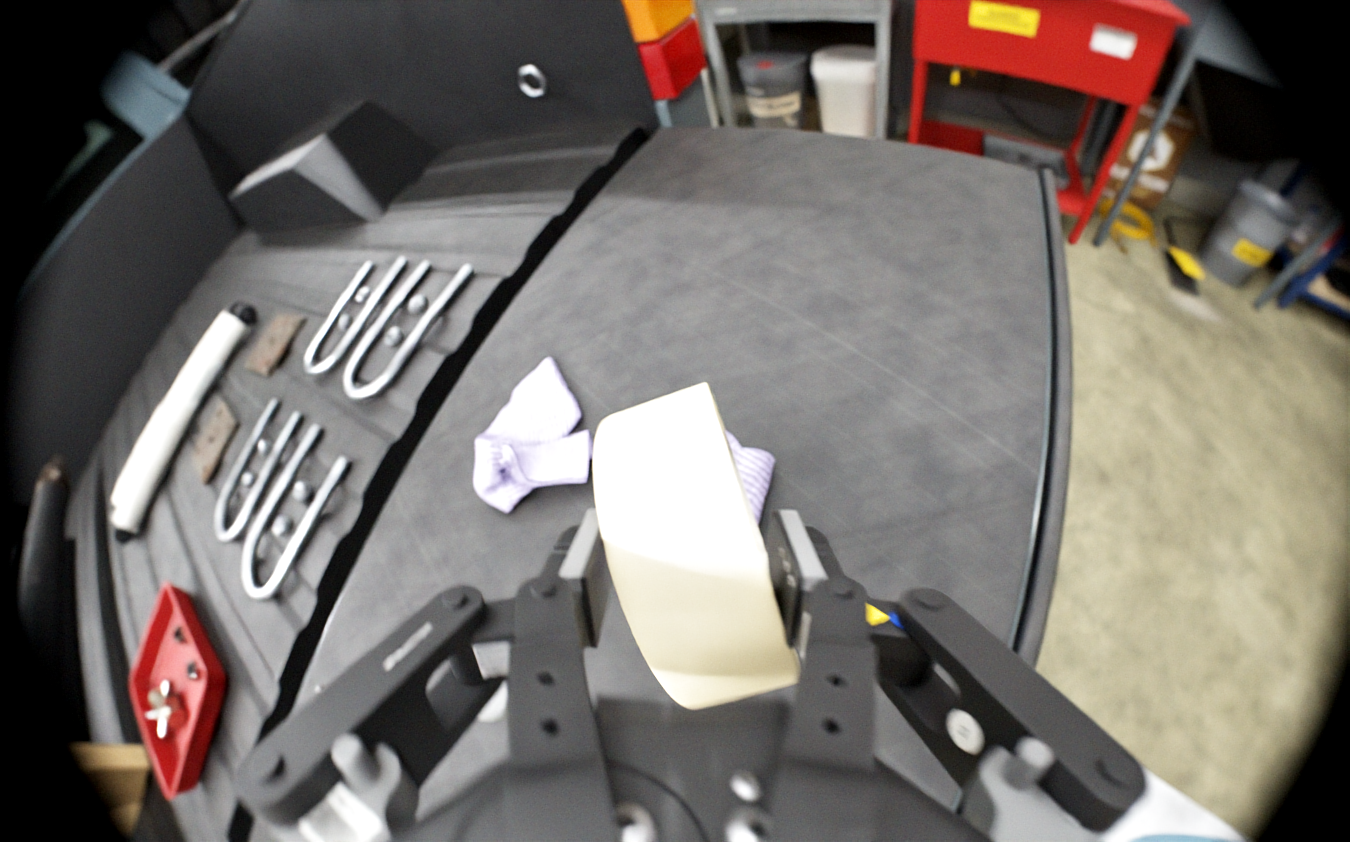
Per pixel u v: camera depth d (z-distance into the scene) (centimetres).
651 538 11.0
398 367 43.0
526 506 32.6
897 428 28.8
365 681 5.9
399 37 51.0
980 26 87.5
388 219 67.4
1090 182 147.3
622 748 5.5
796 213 40.3
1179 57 69.7
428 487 35.7
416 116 68.6
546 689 5.8
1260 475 81.5
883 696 22.0
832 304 34.4
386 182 70.3
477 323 45.3
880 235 36.8
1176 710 67.5
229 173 108.9
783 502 28.5
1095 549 92.2
